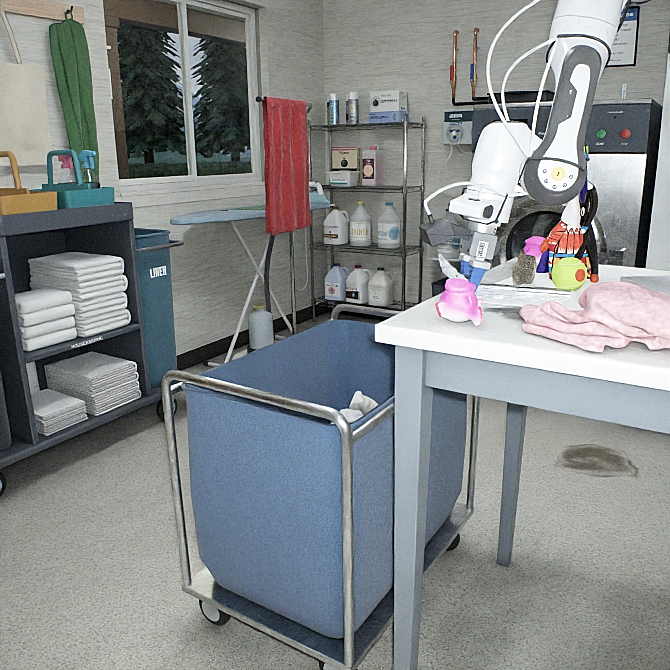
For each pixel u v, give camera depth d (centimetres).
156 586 169.6
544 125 268.0
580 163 96.8
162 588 168.8
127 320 249.8
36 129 246.2
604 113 253.6
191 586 149.0
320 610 127.7
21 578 172.2
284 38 378.9
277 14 370.0
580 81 95.5
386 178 414.0
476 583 169.1
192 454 138.0
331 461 116.2
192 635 151.6
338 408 194.9
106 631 152.6
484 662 141.8
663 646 143.9
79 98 262.3
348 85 411.9
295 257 422.5
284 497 124.8
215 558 143.0
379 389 186.3
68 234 264.3
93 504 210.8
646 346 84.4
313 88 412.1
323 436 115.5
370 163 393.7
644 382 77.3
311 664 142.4
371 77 401.4
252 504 130.6
